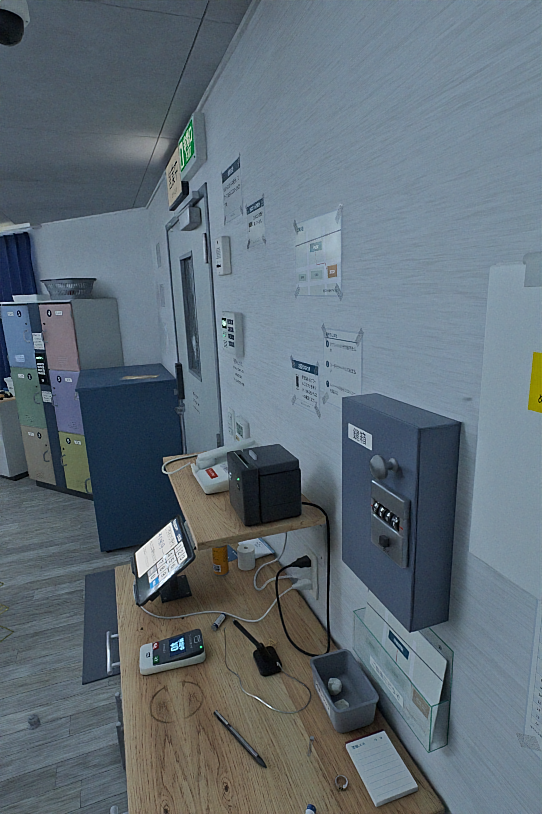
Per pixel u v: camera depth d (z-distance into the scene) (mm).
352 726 871
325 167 888
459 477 637
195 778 802
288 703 941
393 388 761
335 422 976
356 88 760
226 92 1409
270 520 987
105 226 3864
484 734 651
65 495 4253
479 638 637
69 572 3054
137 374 3377
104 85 1517
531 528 428
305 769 810
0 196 3062
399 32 646
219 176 1591
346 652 989
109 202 3394
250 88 1215
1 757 1833
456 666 692
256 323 1398
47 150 2156
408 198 670
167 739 875
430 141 614
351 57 763
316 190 934
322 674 984
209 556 1477
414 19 616
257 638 1120
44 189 2916
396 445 649
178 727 898
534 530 426
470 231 568
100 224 3886
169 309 3129
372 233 766
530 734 569
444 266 617
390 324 748
